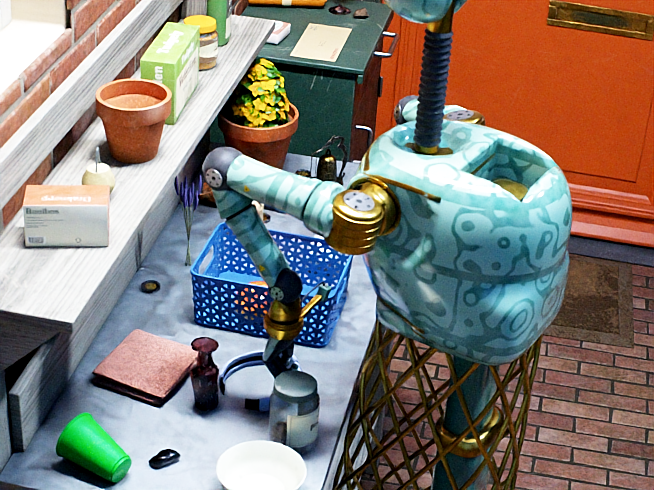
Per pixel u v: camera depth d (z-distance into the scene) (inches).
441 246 78.14
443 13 76.25
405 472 134.81
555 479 135.10
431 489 91.93
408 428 86.97
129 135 87.78
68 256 79.00
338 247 77.78
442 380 148.83
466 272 78.46
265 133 110.92
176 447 84.40
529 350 85.36
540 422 143.22
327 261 99.92
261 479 82.05
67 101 86.66
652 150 169.95
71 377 89.91
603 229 175.92
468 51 168.18
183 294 99.58
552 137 171.82
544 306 81.17
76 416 81.25
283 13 133.51
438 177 77.80
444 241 77.93
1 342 76.50
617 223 175.67
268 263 82.26
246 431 86.26
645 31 161.60
